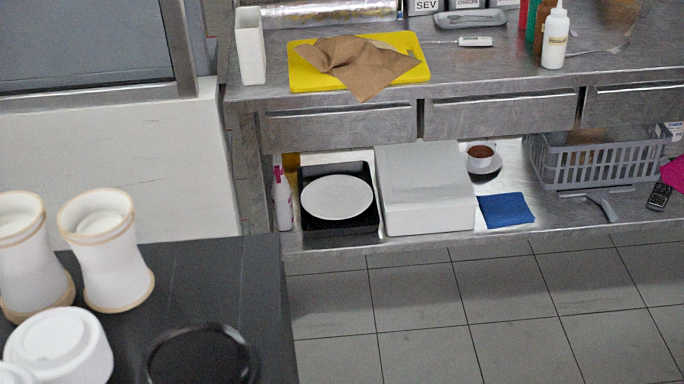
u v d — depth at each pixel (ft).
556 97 6.335
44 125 6.113
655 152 8.043
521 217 7.567
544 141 7.708
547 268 8.635
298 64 6.526
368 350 7.817
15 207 2.658
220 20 11.083
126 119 6.138
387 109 6.288
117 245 2.580
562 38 6.142
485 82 6.249
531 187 7.984
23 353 2.339
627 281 8.405
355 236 7.503
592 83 6.329
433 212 7.309
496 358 7.648
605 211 7.541
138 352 2.568
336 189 8.030
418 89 6.245
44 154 6.285
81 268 2.917
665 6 7.209
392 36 6.863
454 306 8.244
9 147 6.216
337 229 7.396
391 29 7.065
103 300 2.704
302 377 7.581
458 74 6.336
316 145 6.592
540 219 7.568
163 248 2.987
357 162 8.282
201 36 6.203
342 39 6.412
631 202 7.707
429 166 7.784
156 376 2.411
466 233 7.457
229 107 6.218
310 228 7.617
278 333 2.608
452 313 8.165
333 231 7.418
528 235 7.458
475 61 6.500
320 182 8.080
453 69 6.407
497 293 8.365
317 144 6.586
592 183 7.930
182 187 6.601
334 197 7.923
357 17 7.158
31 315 2.654
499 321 8.040
